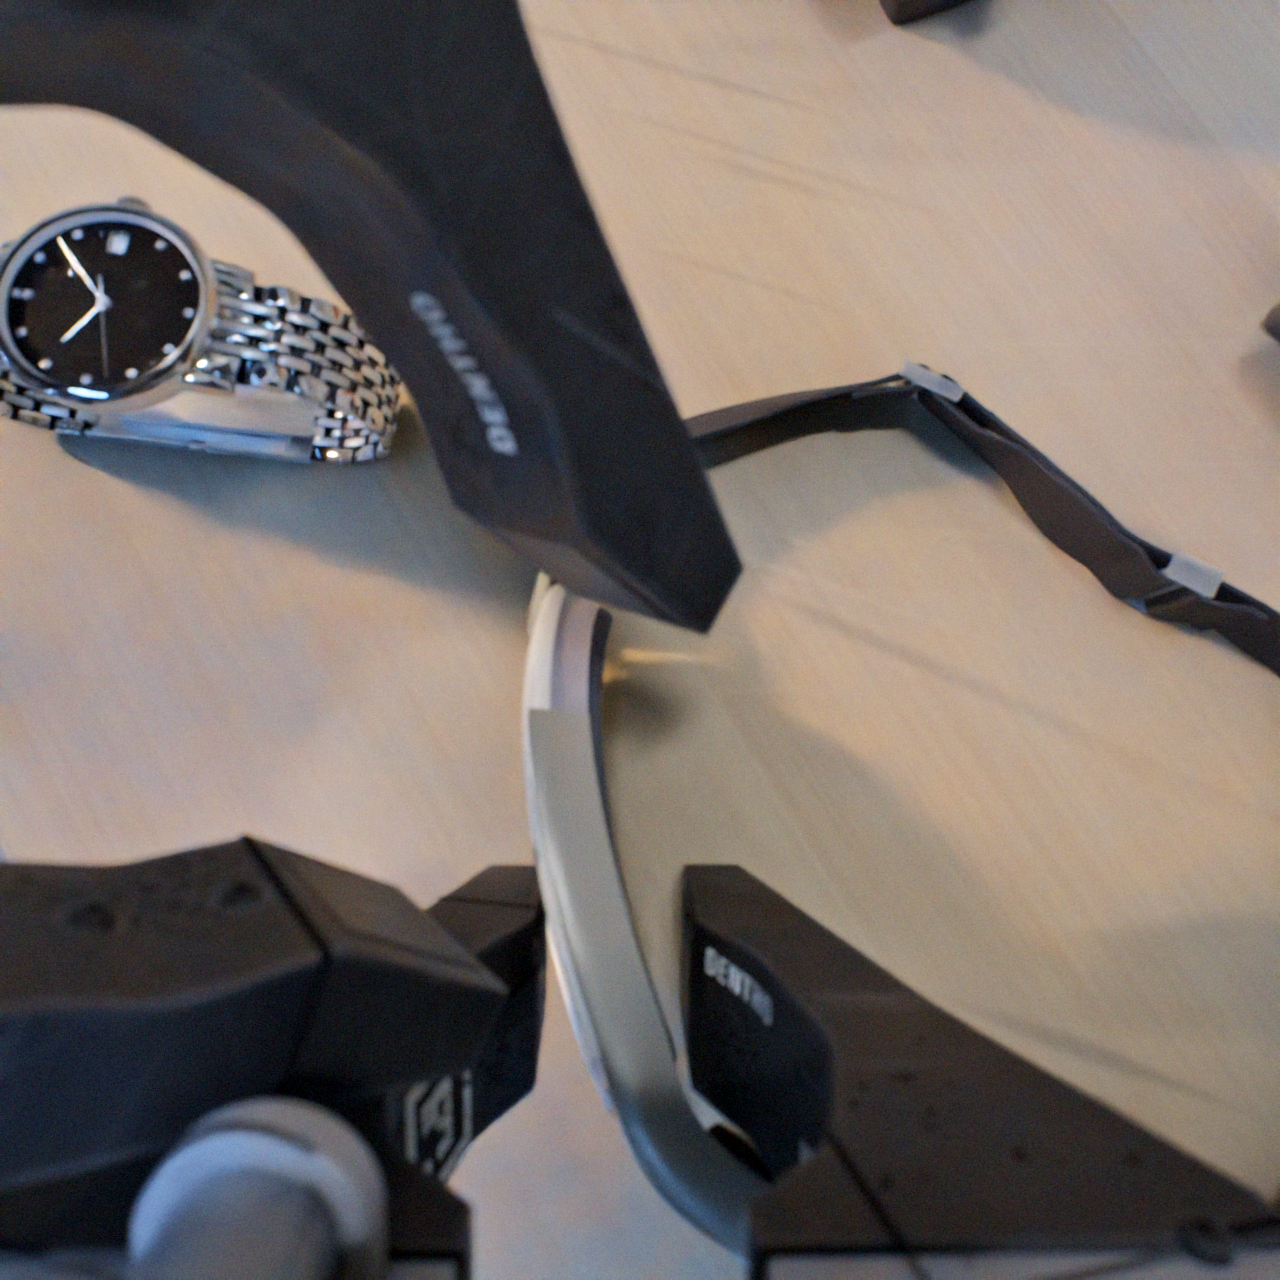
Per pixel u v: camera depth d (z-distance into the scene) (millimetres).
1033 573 187
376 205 71
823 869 173
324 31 61
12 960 68
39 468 178
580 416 81
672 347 191
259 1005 75
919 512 188
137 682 171
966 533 188
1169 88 212
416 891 167
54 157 190
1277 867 179
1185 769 181
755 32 207
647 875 171
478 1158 160
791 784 176
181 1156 62
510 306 74
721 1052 123
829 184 201
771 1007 112
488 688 175
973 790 178
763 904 131
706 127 202
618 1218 159
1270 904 177
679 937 169
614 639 179
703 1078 127
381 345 92
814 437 190
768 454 188
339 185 71
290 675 173
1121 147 208
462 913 127
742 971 118
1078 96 210
